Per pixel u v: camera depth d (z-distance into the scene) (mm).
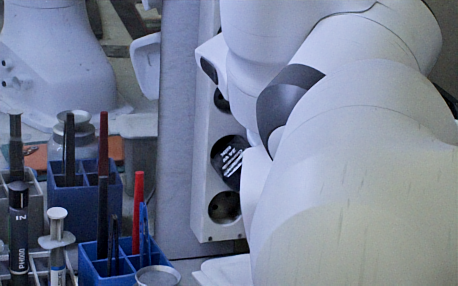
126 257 1154
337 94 695
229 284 1081
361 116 655
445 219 590
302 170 611
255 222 622
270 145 903
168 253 1287
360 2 926
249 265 1118
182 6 1181
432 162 611
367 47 903
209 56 1074
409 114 671
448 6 1286
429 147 623
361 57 897
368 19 920
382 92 690
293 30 953
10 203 1065
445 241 585
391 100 681
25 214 1071
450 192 600
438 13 1286
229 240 1304
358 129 637
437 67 1312
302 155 627
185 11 1184
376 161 605
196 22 1192
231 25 968
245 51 976
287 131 701
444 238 585
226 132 1205
